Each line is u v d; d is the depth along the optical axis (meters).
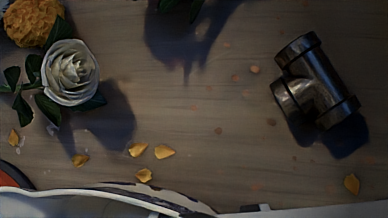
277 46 0.249
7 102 0.356
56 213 0.289
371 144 0.228
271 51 0.251
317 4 0.233
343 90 0.216
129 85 0.301
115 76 0.306
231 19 0.261
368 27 0.219
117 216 0.308
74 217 0.300
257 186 0.266
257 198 0.267
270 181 0.262
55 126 0.336
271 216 0.168
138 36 0.293
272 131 0.258
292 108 0.226
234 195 0.275
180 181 0.292
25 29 0.292
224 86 0.269
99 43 0.308
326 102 0.217
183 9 0.275
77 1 0.312
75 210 0.299
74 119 0.327
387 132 0.222
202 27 0.271
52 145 0.340
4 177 0.345
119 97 0.306
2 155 0.366
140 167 0.305
